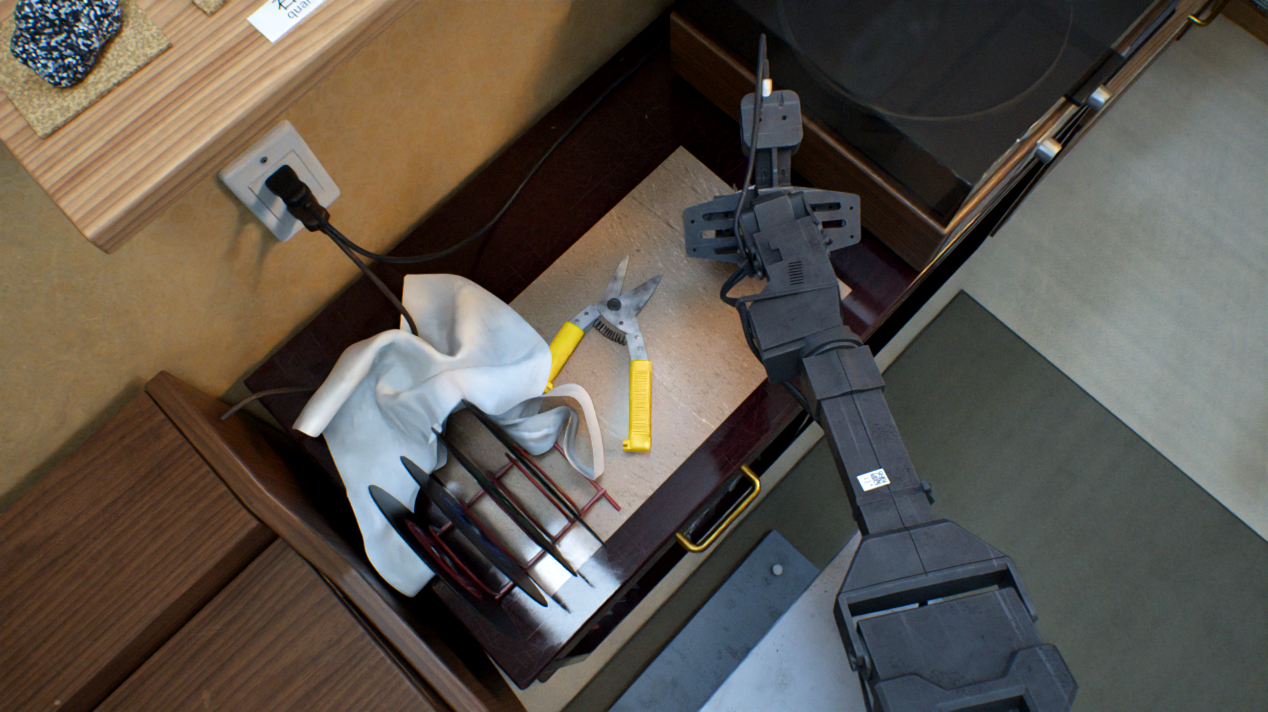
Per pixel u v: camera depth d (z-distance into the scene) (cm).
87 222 42.9
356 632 74.4
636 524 83.3
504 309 89.3
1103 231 169.8
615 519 83.3
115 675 72.5
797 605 83.9
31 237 59.8
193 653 74.3
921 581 49.7
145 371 78.7
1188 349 162.4
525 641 80.6
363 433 86.6
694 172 93.7
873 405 57.2
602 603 81.3
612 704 147.6
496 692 83.7
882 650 47.4
